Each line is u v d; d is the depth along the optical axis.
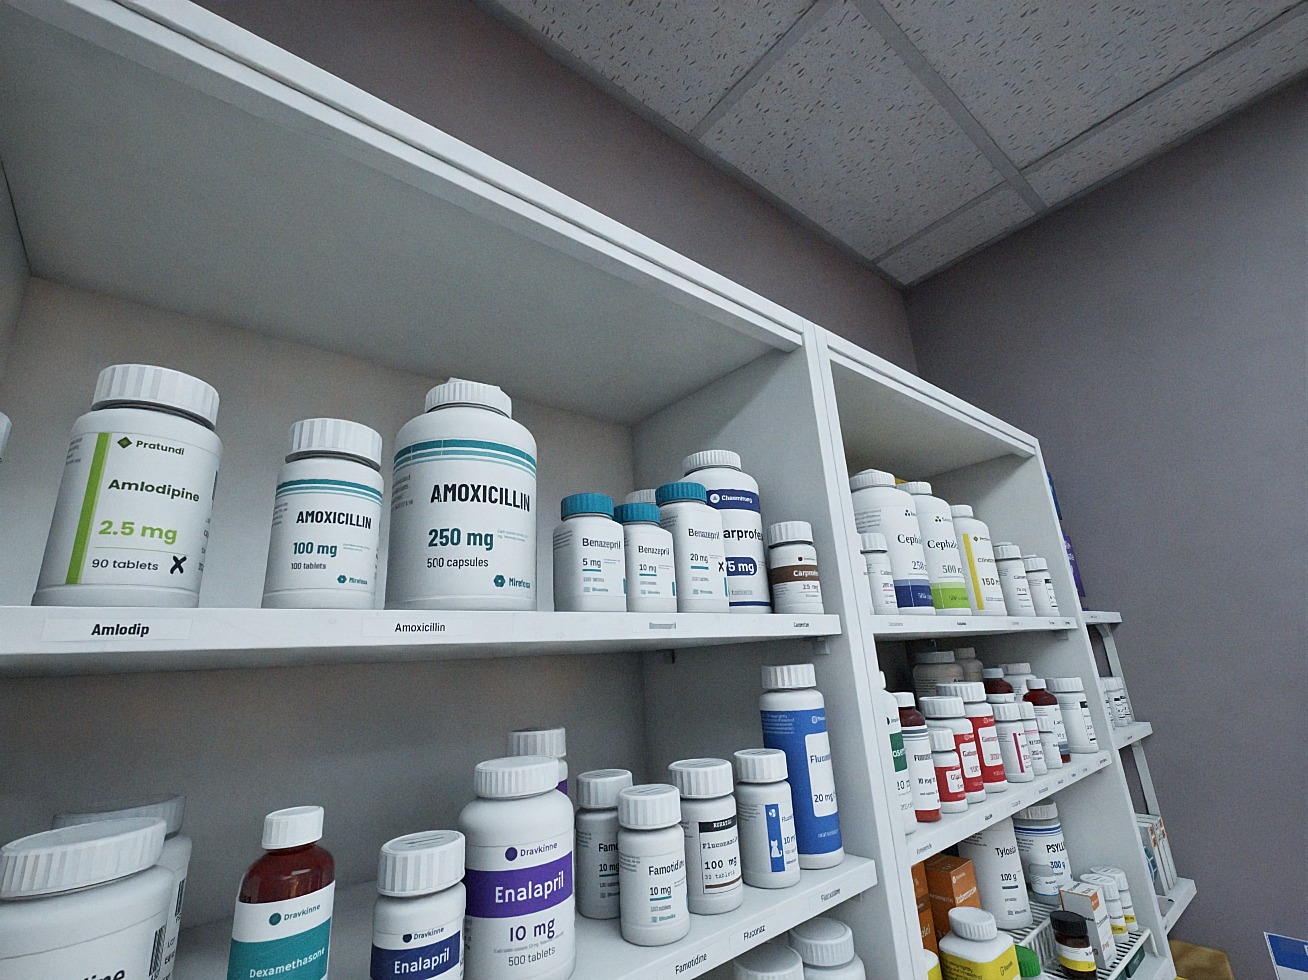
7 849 0.216
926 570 0.675
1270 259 1.036
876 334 1.414
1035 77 1.007
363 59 0.702
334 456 0.307
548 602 0.664
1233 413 1.046
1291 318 1.006
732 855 0.400
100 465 0.249
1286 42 0.973
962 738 0.635
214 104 0.330
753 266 1.140
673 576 0.423
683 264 0.500
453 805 0.548
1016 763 0.703
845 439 0.906
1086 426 1.215
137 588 0.244
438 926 0.276
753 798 0.440
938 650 0.999
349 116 0.340
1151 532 1.111
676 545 0.443
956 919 0.586
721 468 0.558
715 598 0.443
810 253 1.304
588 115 0.941
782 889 0.421
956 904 0.656
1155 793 1.058
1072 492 1.218
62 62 0.303
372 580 0.306
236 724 0.464
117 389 0.264
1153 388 1.138
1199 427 1.079
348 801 0.497
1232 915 0.965
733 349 0.623
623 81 0.970
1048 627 0.836
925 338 1.512
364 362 0.601
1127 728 1.013
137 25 0.281
